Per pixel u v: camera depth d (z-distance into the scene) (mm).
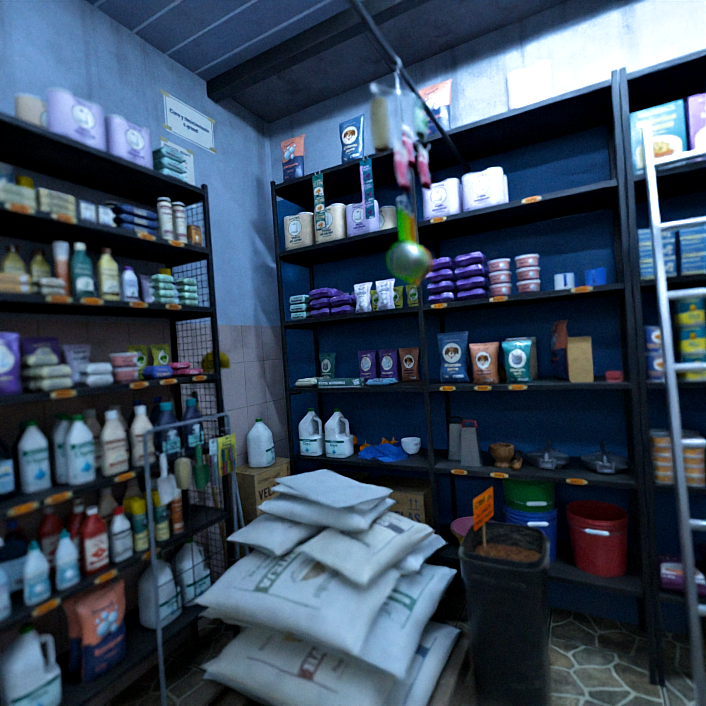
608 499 2215
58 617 1758
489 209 2049
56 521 1656
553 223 2288
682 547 1485
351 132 2443
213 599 1652
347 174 2586
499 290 2076
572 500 2297
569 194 1882
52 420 1781
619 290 1866
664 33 2025
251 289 2920
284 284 3178
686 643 2026
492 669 1676
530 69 1967
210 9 2111
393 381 2434
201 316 2173
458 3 2180
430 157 2429
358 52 2490
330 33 2211
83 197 1950
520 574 1591
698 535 2039
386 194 2751
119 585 1712
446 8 2208
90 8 2030
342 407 2976
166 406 1908
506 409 2443
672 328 2056
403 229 1468
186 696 1914
